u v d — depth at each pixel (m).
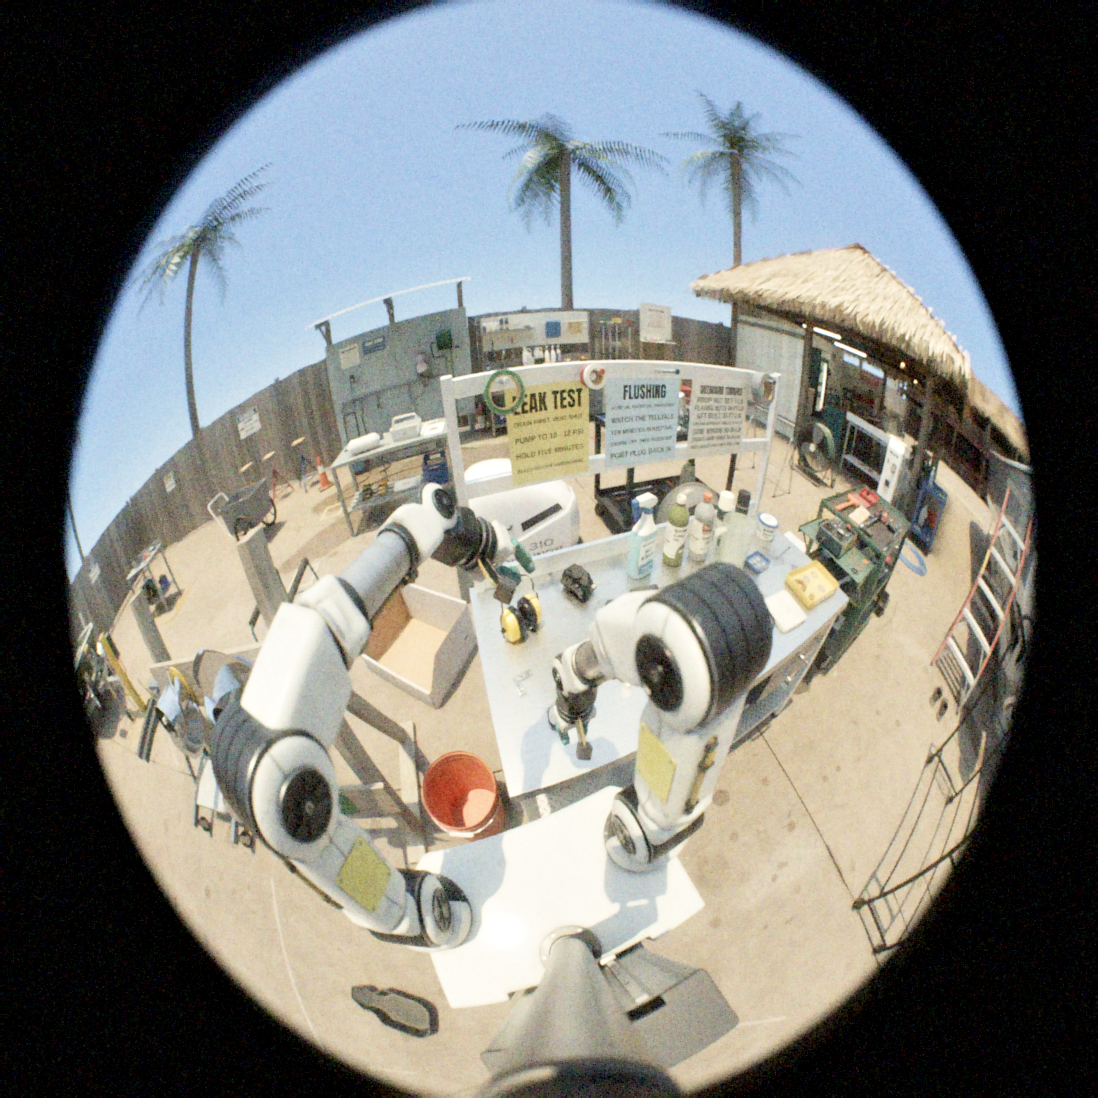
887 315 1.865
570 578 1.133
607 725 0.771
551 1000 0.060
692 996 0.082
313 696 0.165
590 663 0.377
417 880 0.246
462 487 0.962
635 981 0.139
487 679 0.895
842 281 2.691
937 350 1.126
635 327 5.512
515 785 0.661
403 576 0.316
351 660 0.207
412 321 4.159
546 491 2.264
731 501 1.192
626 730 0.754
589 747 0.487
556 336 4.985
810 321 3.768
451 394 0.820
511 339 4.864
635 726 0.760
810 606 0.962
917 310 1.361
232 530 2.919
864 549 1.612
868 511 1.340
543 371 0.871
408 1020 0.334
